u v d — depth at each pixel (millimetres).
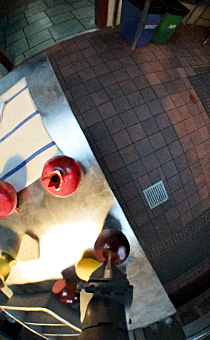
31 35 1034
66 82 1140
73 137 312
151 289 362
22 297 300
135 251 343
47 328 292
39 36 1048
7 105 289
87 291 136
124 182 1244
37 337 668
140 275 352
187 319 776
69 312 306
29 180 309
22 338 505
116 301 126
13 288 326
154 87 1205
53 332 271
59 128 308
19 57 1057
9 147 299
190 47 1196
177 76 1213
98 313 98
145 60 1177
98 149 1212
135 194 1259
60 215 322
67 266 333
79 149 315
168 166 1266
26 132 300
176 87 1224
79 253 332
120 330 73
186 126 1255
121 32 1093
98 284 141
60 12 1020
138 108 1209
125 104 1197
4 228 312
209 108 1260
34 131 302
